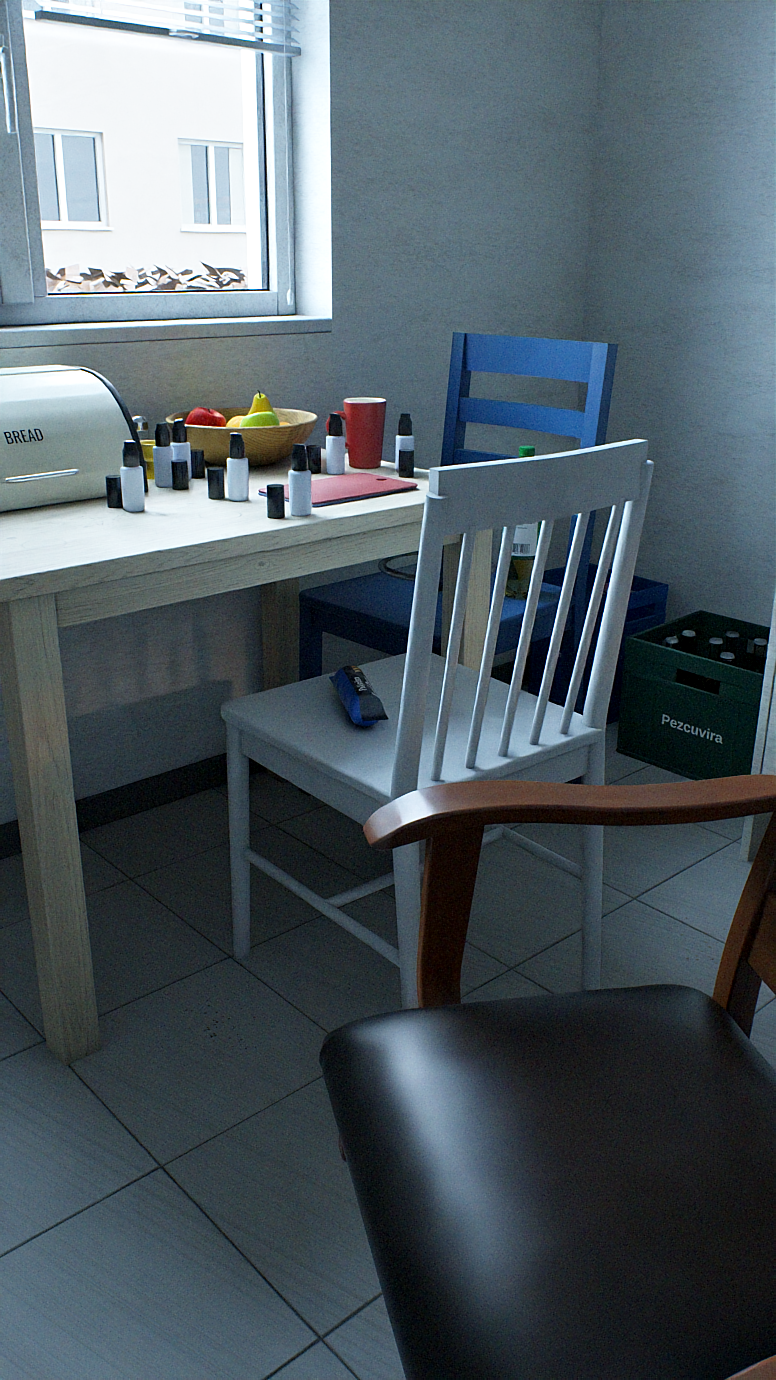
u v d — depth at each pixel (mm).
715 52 2459
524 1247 724
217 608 2379
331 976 1843
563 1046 903
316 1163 1461
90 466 1758
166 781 2396
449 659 1398
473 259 2587
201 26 2095
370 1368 1189
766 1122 832
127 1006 1765
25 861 1549
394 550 1812
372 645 2210
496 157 2549
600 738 1663
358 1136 872
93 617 1483
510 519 1343
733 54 2429
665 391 2759
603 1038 915
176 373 2163
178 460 1843
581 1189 762
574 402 2959
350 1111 899
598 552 3033
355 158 2298
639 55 2598
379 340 2470
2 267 1985
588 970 1783
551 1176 774
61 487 1730
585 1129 815
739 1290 692
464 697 1769
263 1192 1414
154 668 2315
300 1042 1687
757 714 2381
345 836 2287
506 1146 803
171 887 2098
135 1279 1290
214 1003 1774
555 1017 944
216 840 2267
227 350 2223
